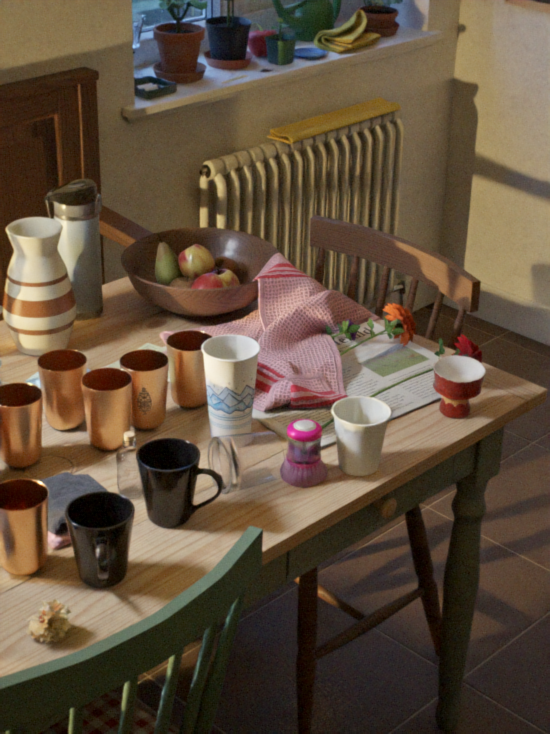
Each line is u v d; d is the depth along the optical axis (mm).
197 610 1590
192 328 2422
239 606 1732
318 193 3620
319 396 2192
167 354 2163
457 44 4016
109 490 1977
